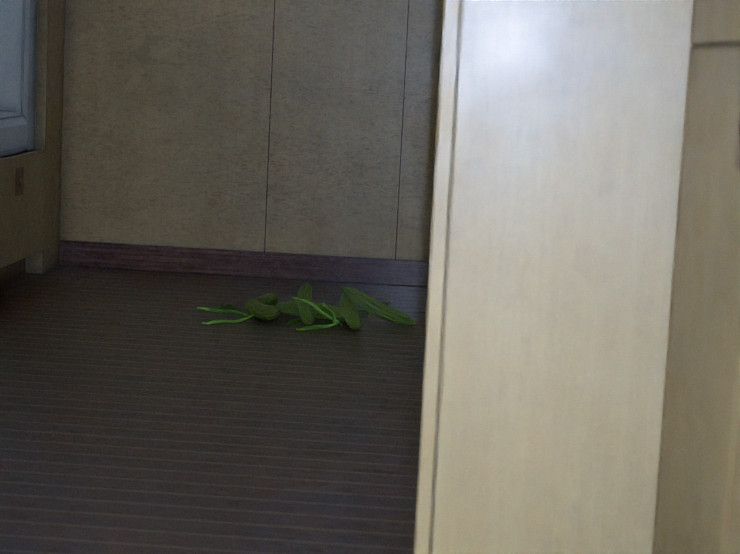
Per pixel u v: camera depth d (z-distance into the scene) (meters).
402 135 4.586
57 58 4.556
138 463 2.591
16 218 4.187
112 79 4.626
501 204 1.851
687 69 1.817
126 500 2.384
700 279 1.487
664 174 1.834
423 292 4.529
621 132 1.831
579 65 1.825
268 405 3.045
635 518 1.887
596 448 1.880
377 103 4.580
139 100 4.628
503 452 1.888
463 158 1.848
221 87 4.606
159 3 4.588
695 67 1.622
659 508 1.708
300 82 4.588
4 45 4.334
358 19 4.553
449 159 1.850
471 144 1.845
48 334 3.637
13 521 2.256
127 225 4.677
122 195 4.667
